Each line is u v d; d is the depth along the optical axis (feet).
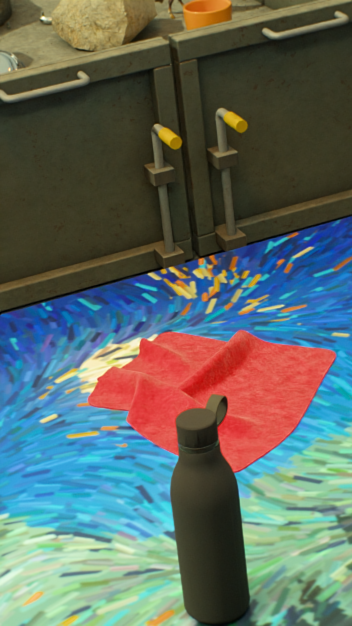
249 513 6.232
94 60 8.673
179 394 6.926
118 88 8.893
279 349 7.347
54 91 8.490
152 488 6.458
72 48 13.229
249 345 7.344
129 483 6.508
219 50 8.937
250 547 6.035
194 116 9.043
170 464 6.601
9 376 7.404
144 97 8.977
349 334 7.419
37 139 8.828
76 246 9.189
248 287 7.953
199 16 12.650
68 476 6.601
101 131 8.959
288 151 9.483
